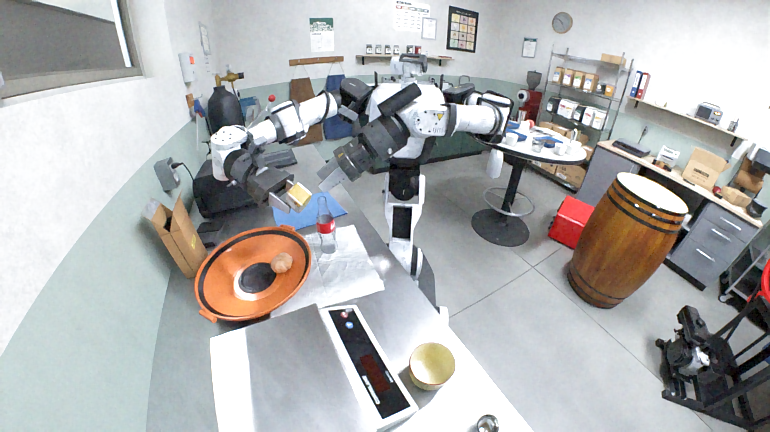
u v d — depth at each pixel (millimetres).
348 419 297
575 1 2188
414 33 2882
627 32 1838
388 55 2714
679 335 944
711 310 1257
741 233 1069
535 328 1404
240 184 531
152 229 558
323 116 818
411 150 919
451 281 1766
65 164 261
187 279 590
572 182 2824
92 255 304
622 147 1987
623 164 1970
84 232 294
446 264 1908
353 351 415
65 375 173
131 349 334
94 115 346
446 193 2819
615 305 1429
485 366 1227
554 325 1407
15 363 111
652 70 1769
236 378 328
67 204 260
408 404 352
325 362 372
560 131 2736
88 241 300
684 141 1696
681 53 1442
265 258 664
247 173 528
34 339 147
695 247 1444
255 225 812
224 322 497
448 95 838
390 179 1095
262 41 2176
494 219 2346
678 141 1754
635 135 2180
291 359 370
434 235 2200
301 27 2280
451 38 3120
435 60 3235
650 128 1997
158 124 686
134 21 666
